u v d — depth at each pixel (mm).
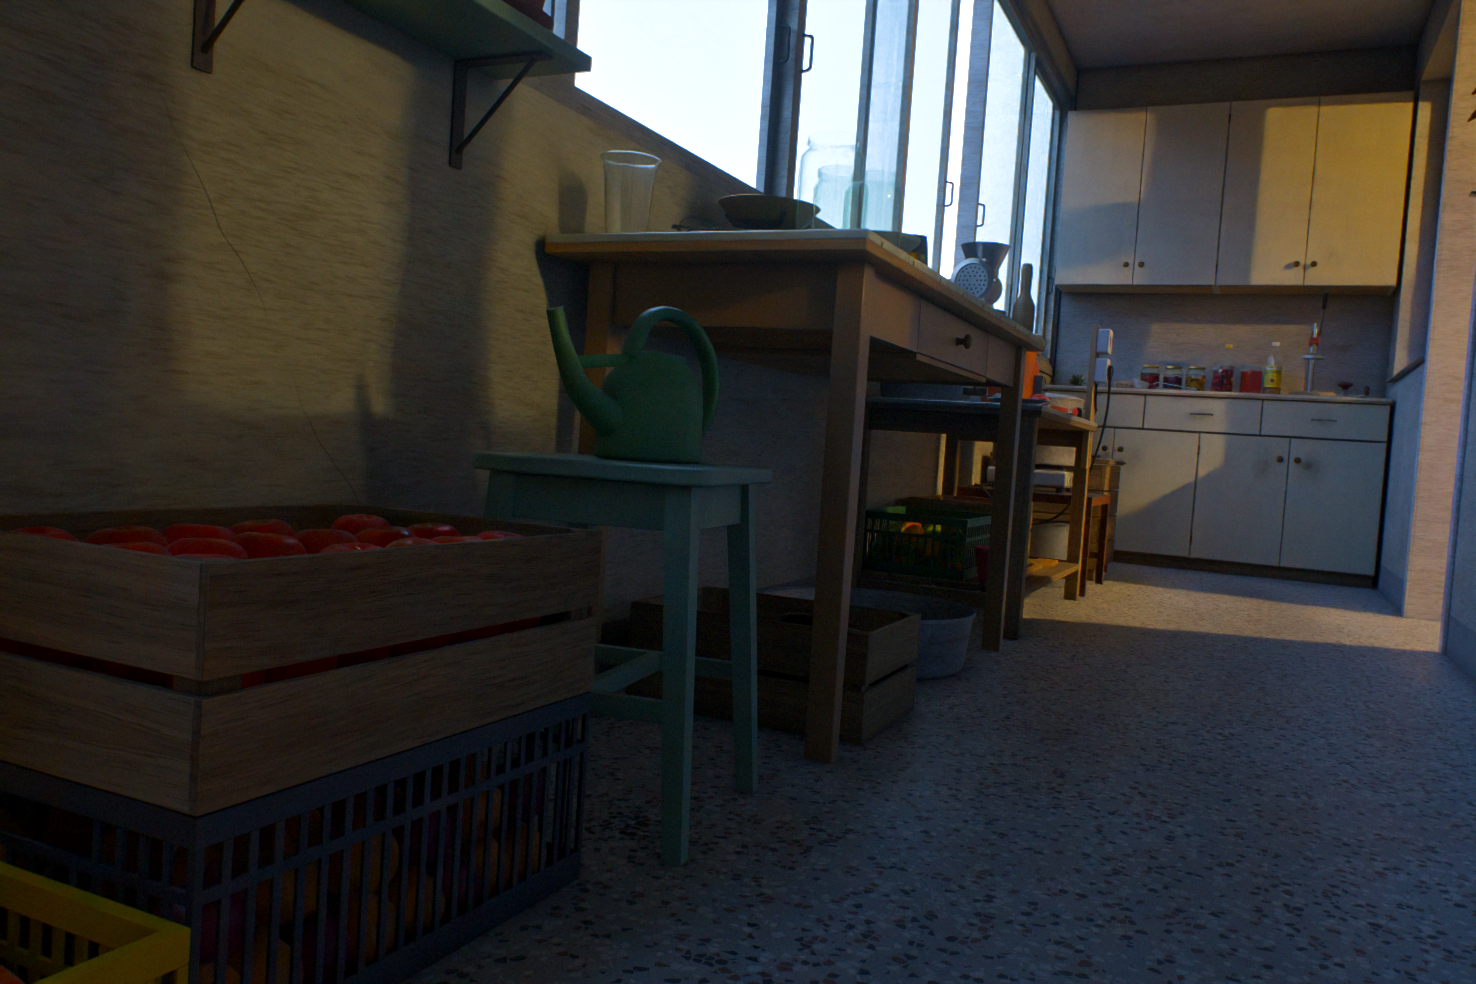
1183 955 1094
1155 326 5903
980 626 3131
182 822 744
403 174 1503
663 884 1180
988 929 1123
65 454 1110
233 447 1290
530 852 1094
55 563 793
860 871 1254
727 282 1740
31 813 1108
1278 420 5174
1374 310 5478
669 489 1255
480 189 1649
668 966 998
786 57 2677
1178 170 5569
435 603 934
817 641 1676
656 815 1392
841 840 1348
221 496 1281
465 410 1658
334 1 1372
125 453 1168
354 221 1430
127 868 913
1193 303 5824
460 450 1655
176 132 1192
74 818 948
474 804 1007
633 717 1263
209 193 1234
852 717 1787
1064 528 4189
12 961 735
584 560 1136
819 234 1573
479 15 1397
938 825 1427
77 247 1104
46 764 799
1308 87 5591
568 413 1904
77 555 783
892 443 3579
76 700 785
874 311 1733
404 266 1519
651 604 1940
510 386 1752
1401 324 5171
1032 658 2681
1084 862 1331
